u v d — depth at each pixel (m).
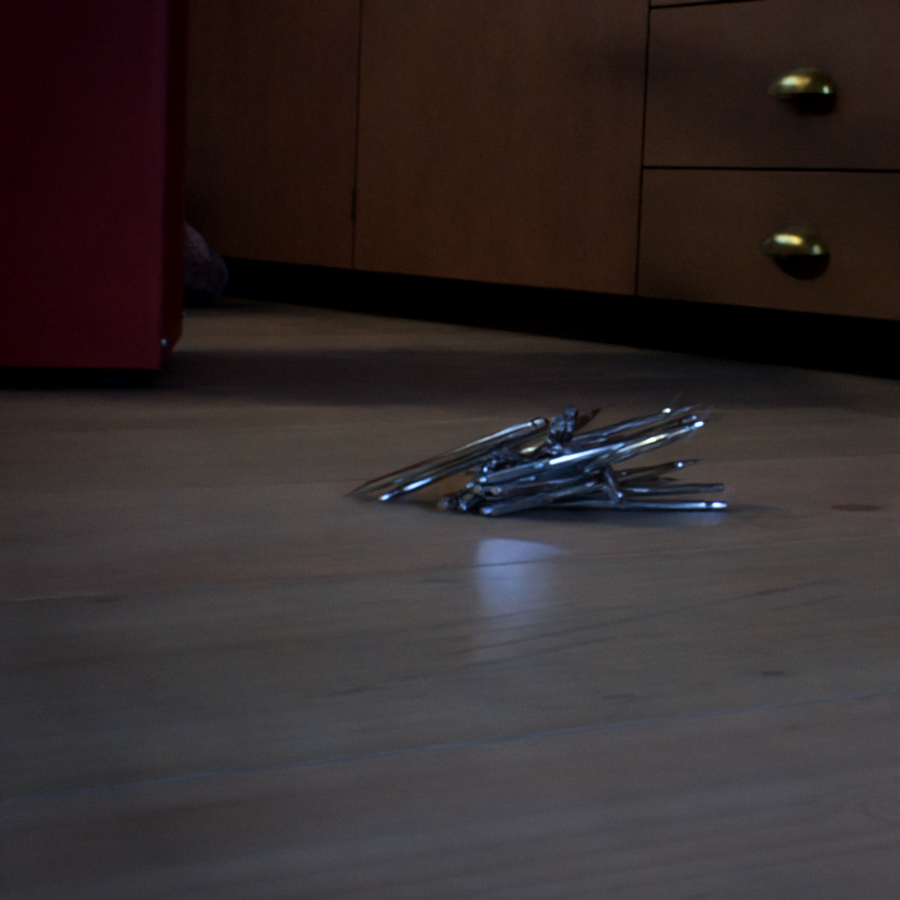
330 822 0.588
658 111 2.274
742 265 2.172
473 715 0.712
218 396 1.736
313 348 2.270
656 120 2.277
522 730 0.694
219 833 0.576
